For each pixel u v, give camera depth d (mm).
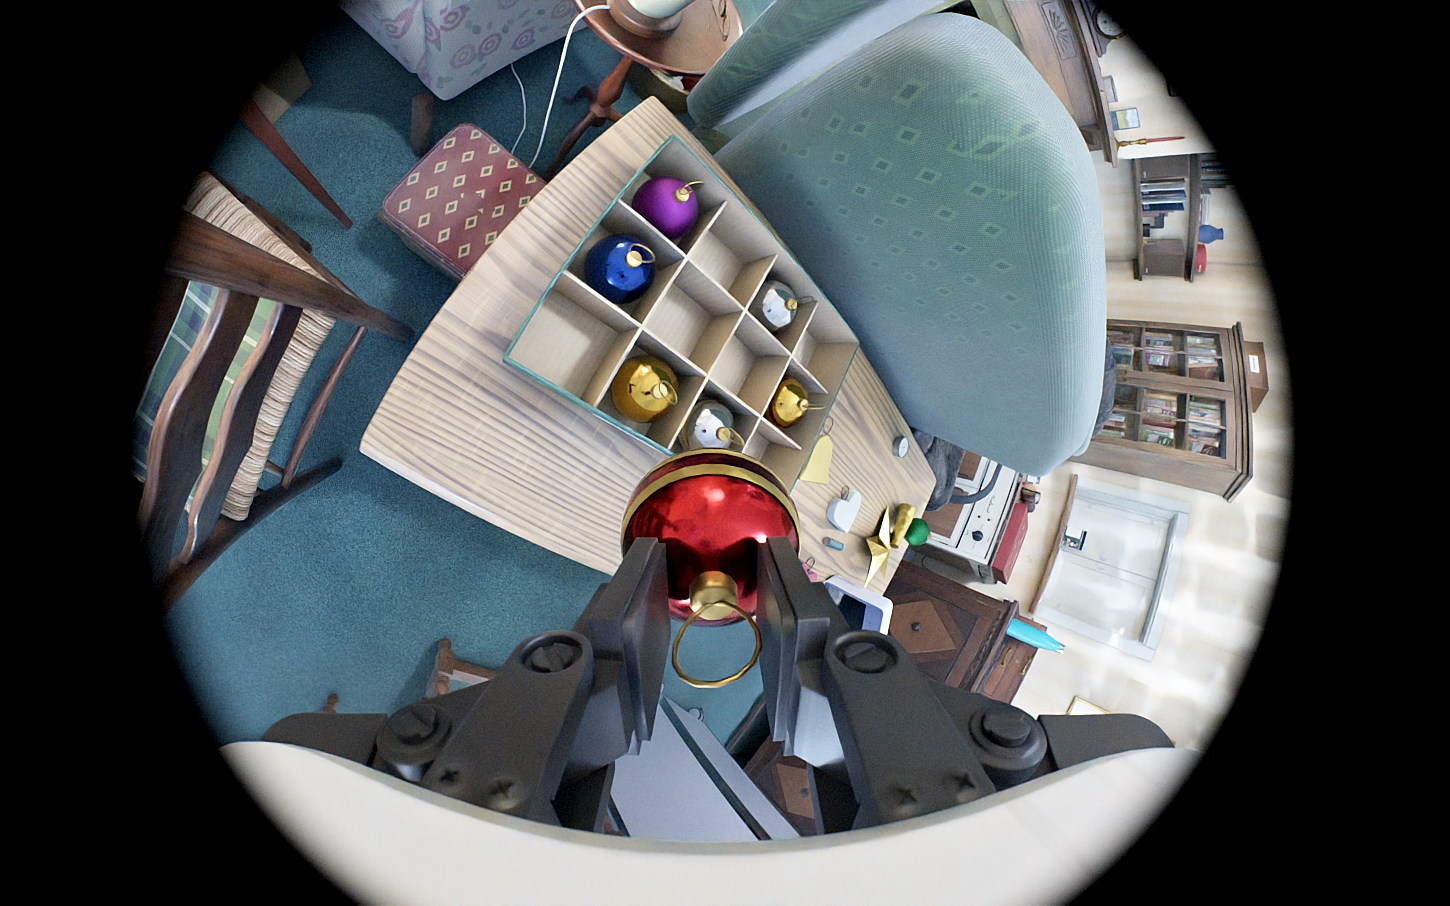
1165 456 1004
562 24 523
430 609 838
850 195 318
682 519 94
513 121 717
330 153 483
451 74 433
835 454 528
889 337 511
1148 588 1041
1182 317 1222
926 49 154
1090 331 258
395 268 663
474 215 531
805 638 51
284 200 450
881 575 702
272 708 532
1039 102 151
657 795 892
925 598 1459
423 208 478
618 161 285
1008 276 260
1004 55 141
